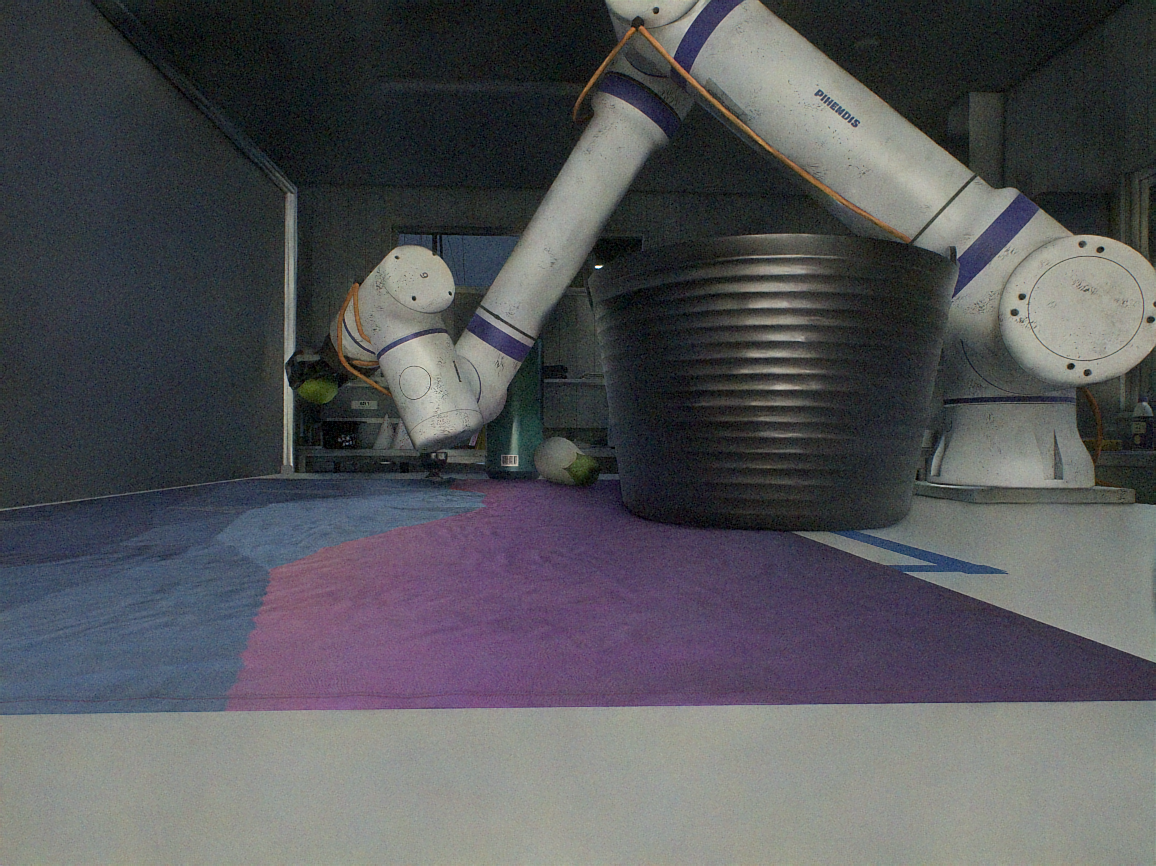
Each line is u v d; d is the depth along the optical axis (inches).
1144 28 138.73
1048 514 33.39
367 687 9.40
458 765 7.24
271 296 67.14
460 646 11.30
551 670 10.14
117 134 42.46
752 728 8.22
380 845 5.80
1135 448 134.04
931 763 7.34
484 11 147.02
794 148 37.45
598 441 233.18
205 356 53.87
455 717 8.50
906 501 27.63
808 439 25.20
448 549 21.39
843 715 8.62
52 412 36.90
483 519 29.63
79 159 38.96
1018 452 39.94
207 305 54.15
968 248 34.70
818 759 7.42
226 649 11.07
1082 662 10.64
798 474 25.36
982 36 155.09
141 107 45.01
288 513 31.63
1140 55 139.61
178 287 49.76
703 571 17.91
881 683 9.66
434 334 41.73
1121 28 144.14
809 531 26.51
